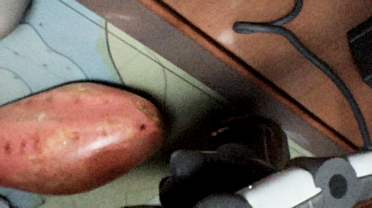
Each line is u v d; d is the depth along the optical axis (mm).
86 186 420
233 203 206
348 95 429
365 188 235
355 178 230
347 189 228
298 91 488
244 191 218
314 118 523
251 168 275
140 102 428
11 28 364
